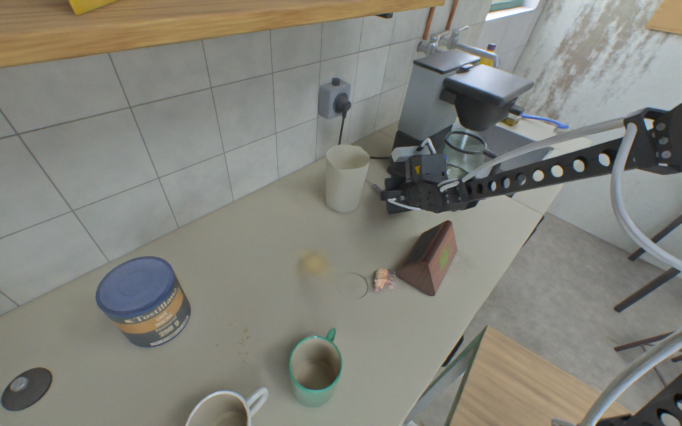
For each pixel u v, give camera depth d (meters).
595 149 0.319
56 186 0.495
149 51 0.488
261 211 0.783
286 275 0.648
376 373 0.520
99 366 0.493
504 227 0.815
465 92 0.668
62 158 0.480
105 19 0.271
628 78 1.687
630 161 0.291
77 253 0.578
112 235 0.609
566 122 1.975
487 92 0.640
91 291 0.586
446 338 0.576
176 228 0.714
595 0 1.639
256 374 0.503
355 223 0.779
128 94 0.499
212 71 0.578
